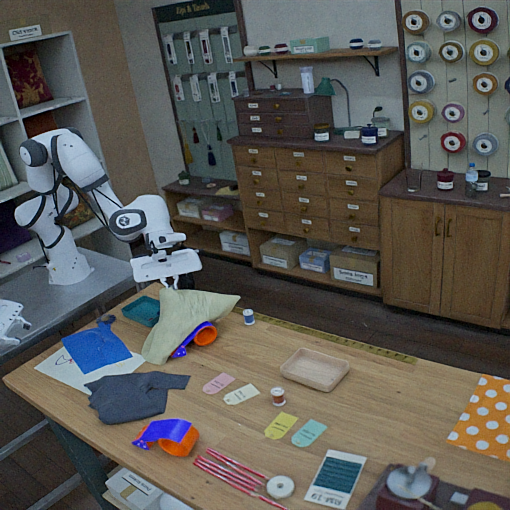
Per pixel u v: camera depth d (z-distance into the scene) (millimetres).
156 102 3869
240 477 1015
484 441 987
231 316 1625
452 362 2391
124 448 1145
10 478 2051
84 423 1241
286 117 2843
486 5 2114
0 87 2783
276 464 1043
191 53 3344
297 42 2692
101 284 1893
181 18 3282
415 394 1171
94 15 3544
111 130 3866
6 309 1363
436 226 2381
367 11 2557
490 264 2333
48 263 2079
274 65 3073
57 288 1909
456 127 2496
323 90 2606
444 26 2235
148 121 4024
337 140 2723
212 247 3838
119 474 1691
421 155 2692
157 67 3692
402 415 1115
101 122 3781
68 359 1515
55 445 2241
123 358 1486
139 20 3581
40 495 1949
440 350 2494
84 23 3494
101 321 1685
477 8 2089
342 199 2784
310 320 2941
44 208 1790
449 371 1222
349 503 913
